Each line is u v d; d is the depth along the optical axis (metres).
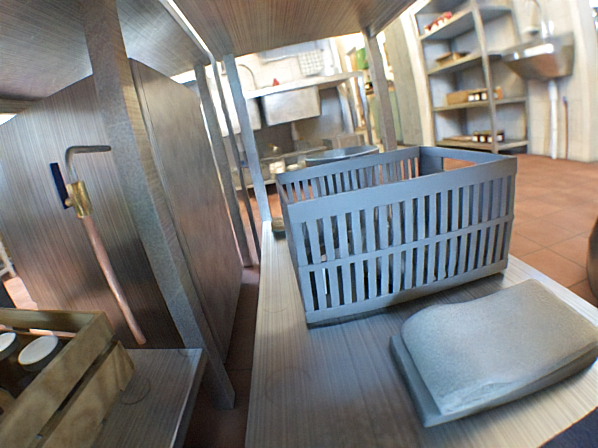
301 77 2.477
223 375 0.454
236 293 0.825
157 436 0.254
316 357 0.333
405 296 0.371
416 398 0.210
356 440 0.203
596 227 0.367
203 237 0.617
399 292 0.370
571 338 0.153
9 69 0.443
